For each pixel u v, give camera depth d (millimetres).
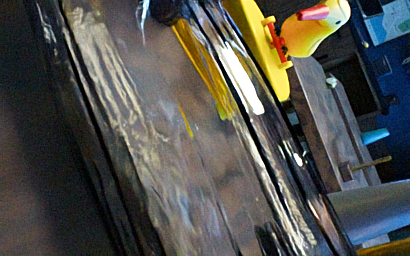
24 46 166
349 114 2028
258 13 378
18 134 148
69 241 151
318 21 329
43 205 146
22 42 166
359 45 3493
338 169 904
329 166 859
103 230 169
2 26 160
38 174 149
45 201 148
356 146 1780
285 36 365
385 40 5365
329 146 908
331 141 973
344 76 4053
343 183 895
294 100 882
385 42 5357
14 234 132
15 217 134
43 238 141
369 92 3979
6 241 128
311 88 996
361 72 4002
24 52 165
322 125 930
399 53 5321
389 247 300
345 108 1914
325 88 1344
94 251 160
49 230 145
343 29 3554
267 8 3766
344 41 3551
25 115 154
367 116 3515
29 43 170
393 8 5334
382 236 1268
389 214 432
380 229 438
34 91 162
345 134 1397
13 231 132
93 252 160
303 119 876
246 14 335
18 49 163
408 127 5289
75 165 168
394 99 3719
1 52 154
